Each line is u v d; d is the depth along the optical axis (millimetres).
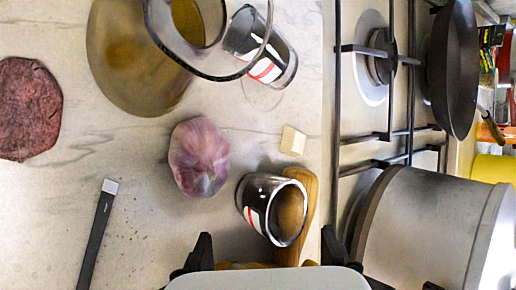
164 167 251
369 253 369
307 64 338
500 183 311
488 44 605
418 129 543
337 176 398
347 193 441
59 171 201
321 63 352
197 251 179
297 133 316
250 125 299
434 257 301
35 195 192
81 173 211
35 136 180
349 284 120
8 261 184
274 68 257
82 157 211
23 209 188
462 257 278
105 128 219
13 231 185
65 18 193
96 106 213
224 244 294
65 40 195
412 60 467
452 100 593
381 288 143
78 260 214
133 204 237
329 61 390
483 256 259
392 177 402
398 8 491
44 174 195
